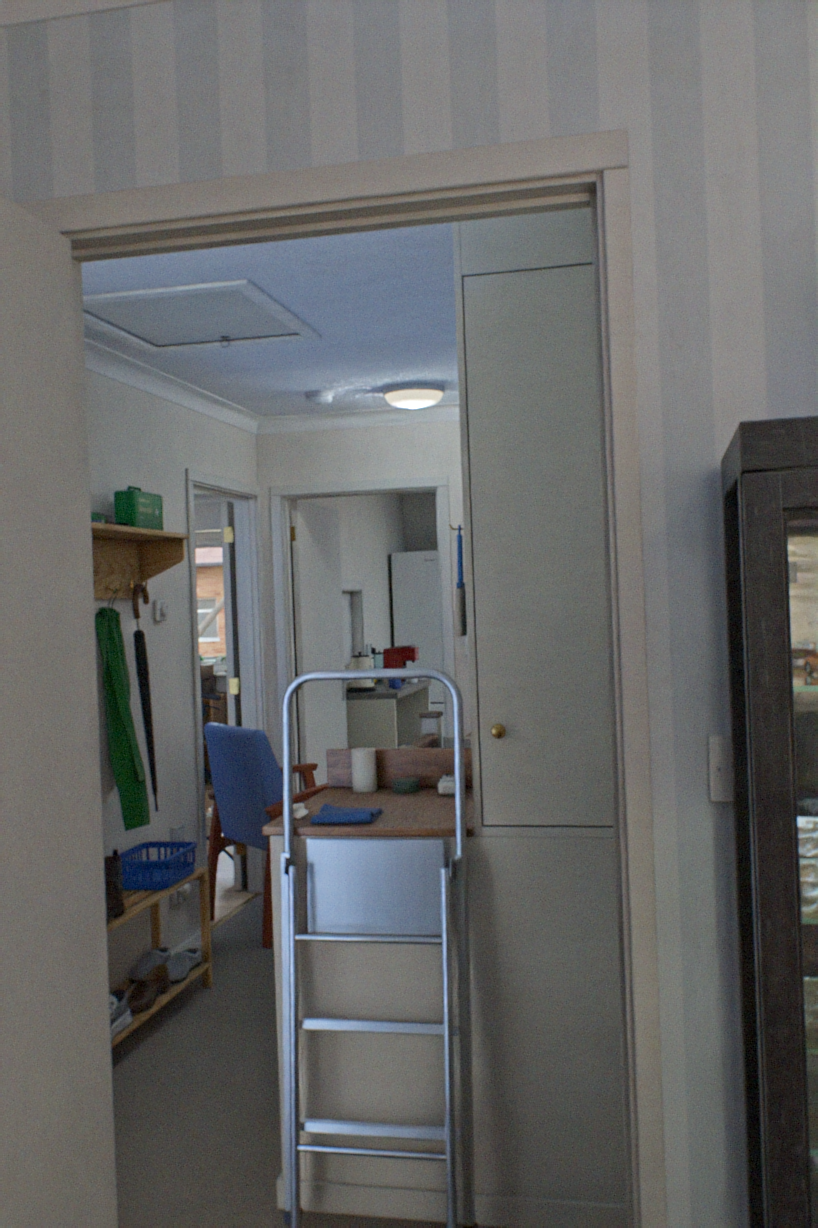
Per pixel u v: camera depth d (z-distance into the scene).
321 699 6.216
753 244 1.476
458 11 1.555
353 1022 2.619
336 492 5.755
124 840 4.272
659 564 1.505
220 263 3.155
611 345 1.501
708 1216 1.501
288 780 2.722
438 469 5.643
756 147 1.474
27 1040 1.463
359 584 7.717
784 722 1.133
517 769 2.635
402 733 7.832
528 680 2.627
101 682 4.140
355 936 2.609
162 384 4.692
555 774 2.616
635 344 1.502
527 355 2.620
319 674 2.723
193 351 4.224
